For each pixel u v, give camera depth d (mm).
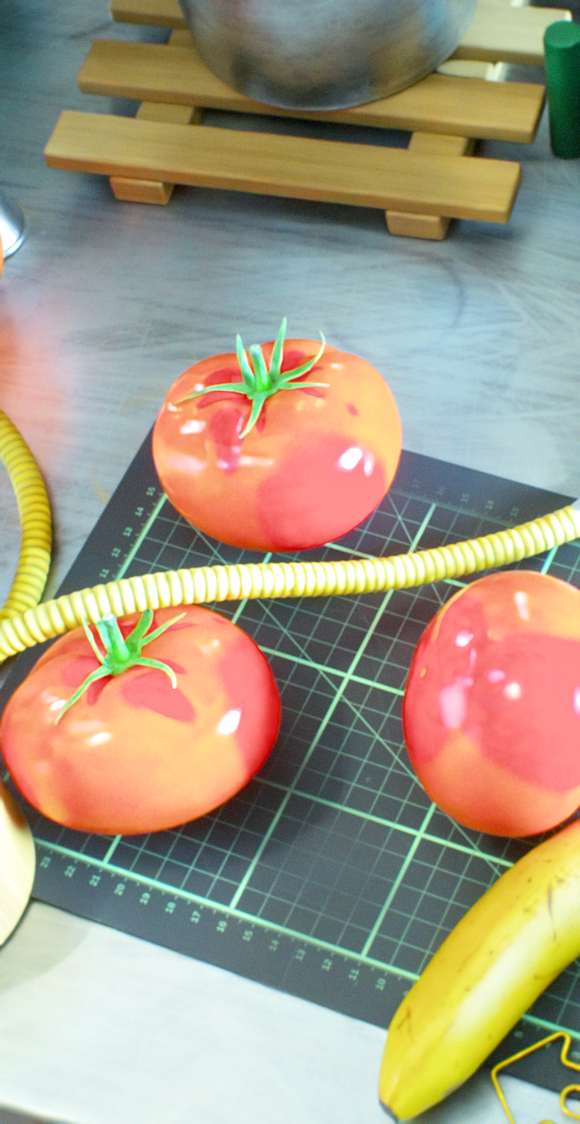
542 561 933
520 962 812
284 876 878
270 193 1036
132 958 872
